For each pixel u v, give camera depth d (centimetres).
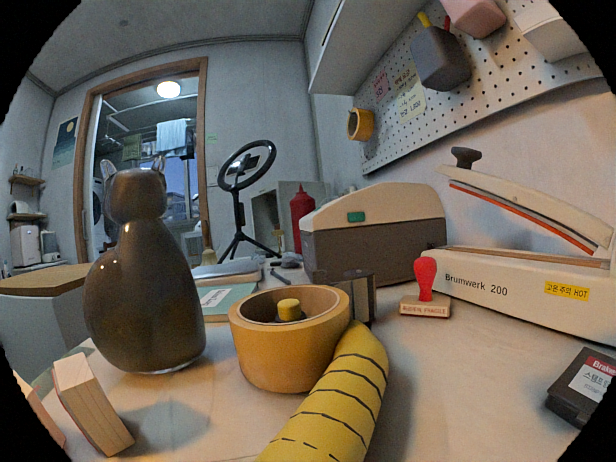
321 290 19.0
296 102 130.2
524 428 5.0
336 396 7.5
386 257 32.0
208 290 35.7
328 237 30.3
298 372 11.8
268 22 107.5
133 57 97.9
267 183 128.8
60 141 89.4
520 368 9.5
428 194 32.8
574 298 9.1
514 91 18.9
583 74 6.7
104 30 58.0
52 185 90.5
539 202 13.7
